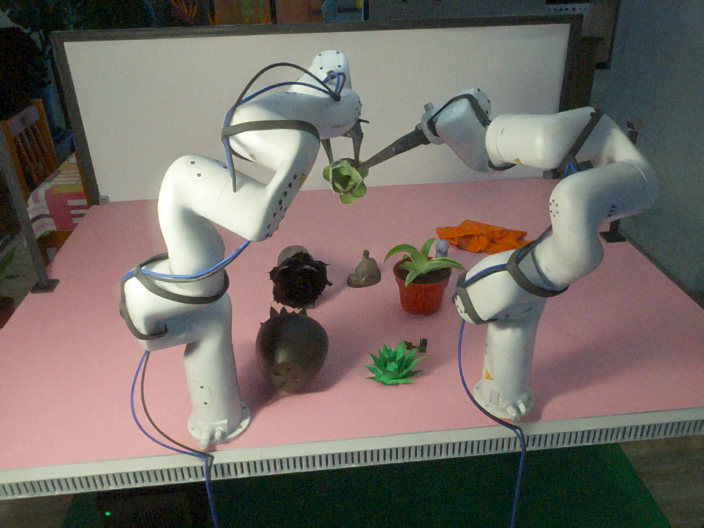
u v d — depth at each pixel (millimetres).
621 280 1685
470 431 1196
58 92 4949
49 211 2718
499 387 1208
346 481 1903
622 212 880
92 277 1764
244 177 875
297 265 1574
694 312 1539
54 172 2905
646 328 1483
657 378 1319
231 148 944
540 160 929
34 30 4132
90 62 2030
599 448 2000
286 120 891
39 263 1668
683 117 3053
